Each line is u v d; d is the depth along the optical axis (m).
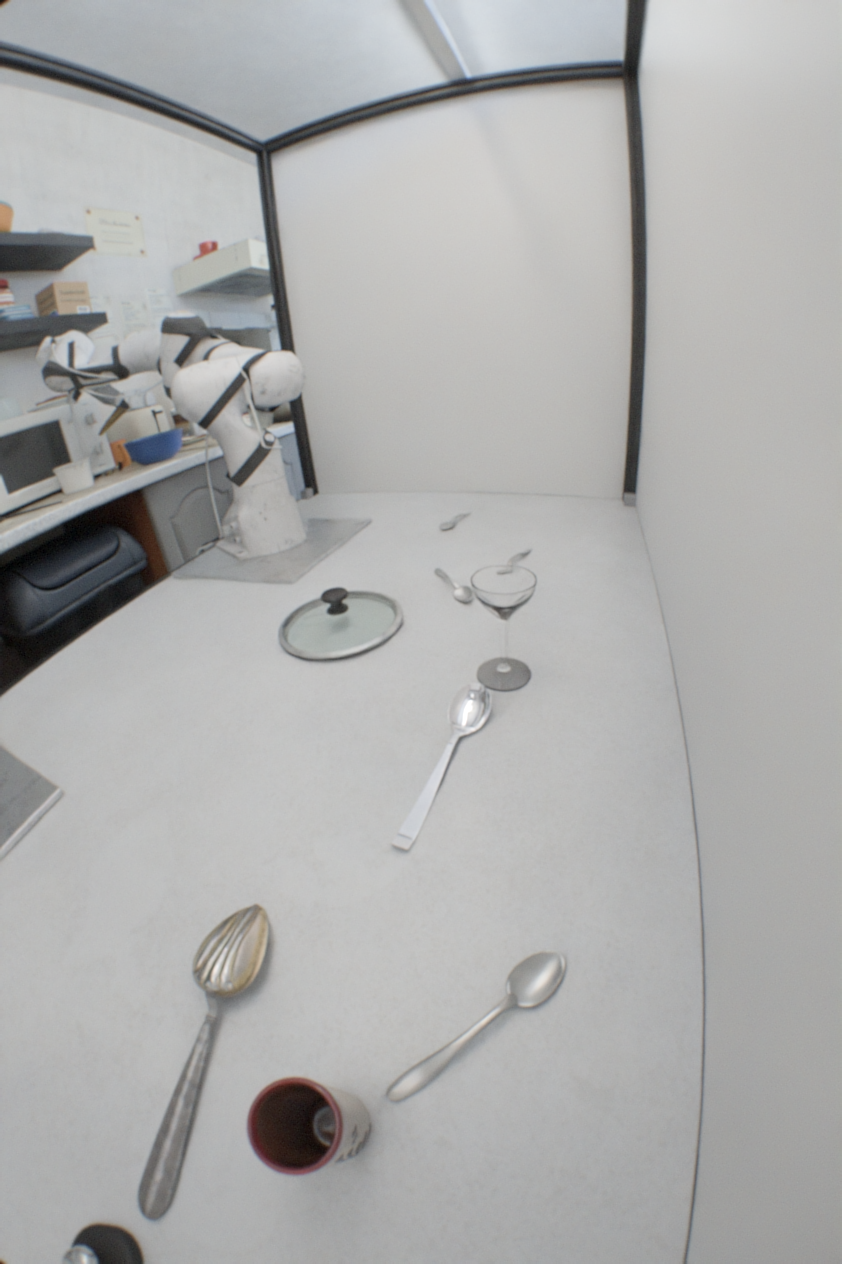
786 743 0.189
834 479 0.157
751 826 0.210
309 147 0.731
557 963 0.233
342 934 0.263
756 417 0.249
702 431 0.392
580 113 0.575
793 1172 0.071
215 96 1.011
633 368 0.839
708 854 0.267
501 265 0.817
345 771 0.390
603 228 0.711
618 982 0.221
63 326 0.960
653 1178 0.124
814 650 0.173
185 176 1.333
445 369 0.988
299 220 0.848
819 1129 0.073
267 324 2.110
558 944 0.248
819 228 0.130
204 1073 0.178
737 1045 0.146
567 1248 0.101
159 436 1.127
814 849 0.143
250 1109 0.124
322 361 1.054
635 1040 0.189
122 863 0.302
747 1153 0.098
